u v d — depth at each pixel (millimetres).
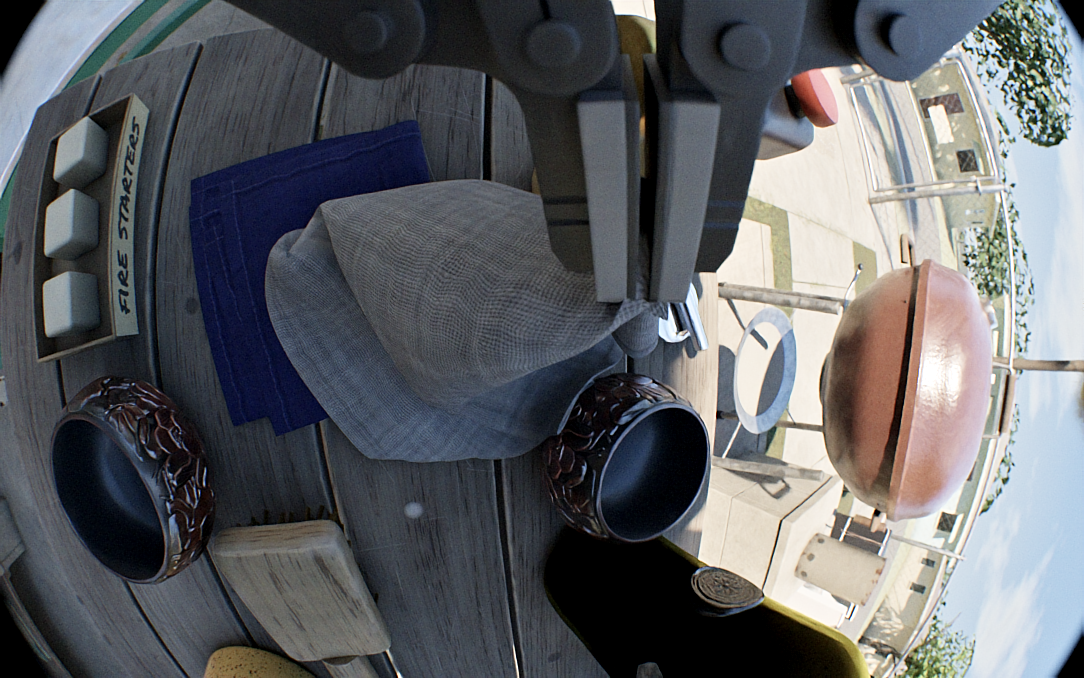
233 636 114
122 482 84
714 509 1039
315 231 128
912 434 323
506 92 176
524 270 80
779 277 1343
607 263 54
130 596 78
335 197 139
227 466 124
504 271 81
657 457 212
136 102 71
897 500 349
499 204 109
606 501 202
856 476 430
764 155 103
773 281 1320
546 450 167
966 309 295
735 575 138
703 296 247
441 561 174
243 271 123
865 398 405
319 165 135
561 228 55
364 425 148
